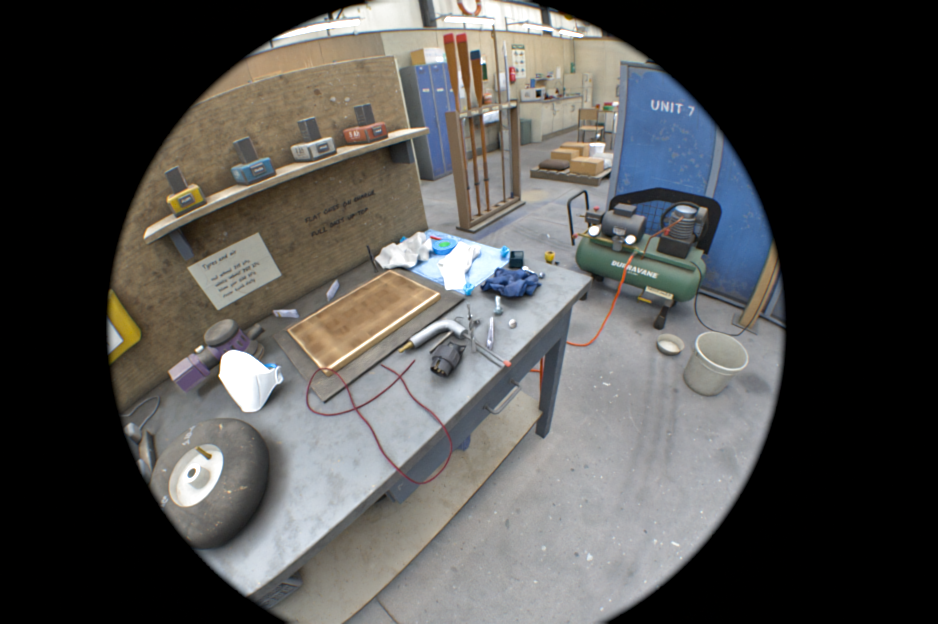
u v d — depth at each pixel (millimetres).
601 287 2185
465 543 1103
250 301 849
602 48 6246
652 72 1372
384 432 542
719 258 1719
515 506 1182
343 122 820
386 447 518
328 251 964
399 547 940
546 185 4111
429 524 986
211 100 564
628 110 1629
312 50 3263
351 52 3609
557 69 6679
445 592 980
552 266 876
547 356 1027
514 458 1339
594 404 1478
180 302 711
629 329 1824
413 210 1136
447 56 2262
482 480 1078
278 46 2926
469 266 922
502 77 5479
